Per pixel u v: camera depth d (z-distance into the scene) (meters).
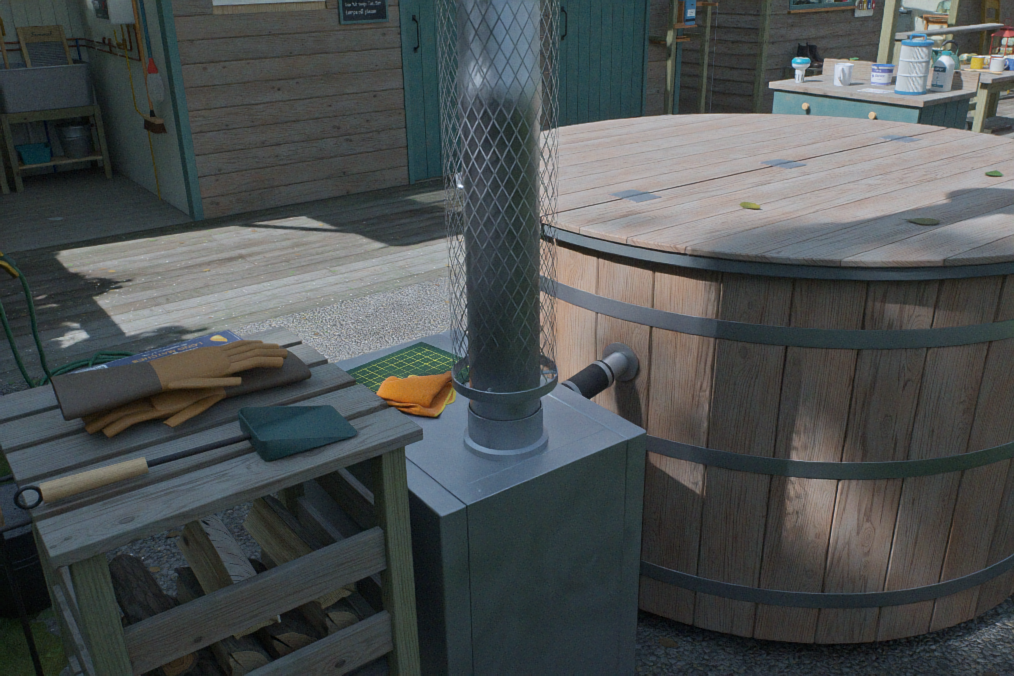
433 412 1.682
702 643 2.170
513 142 1.333
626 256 1.861
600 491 1.593
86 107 6.598
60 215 5.886
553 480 1.510
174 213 5.891
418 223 5.600
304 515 1.724
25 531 2.421
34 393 1.429
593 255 1.951
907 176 2.292
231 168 5.760
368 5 5.946
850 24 9.053
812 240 1.800
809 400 1.846
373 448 1.265
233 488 1.165
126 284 4.626
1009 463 1.992
